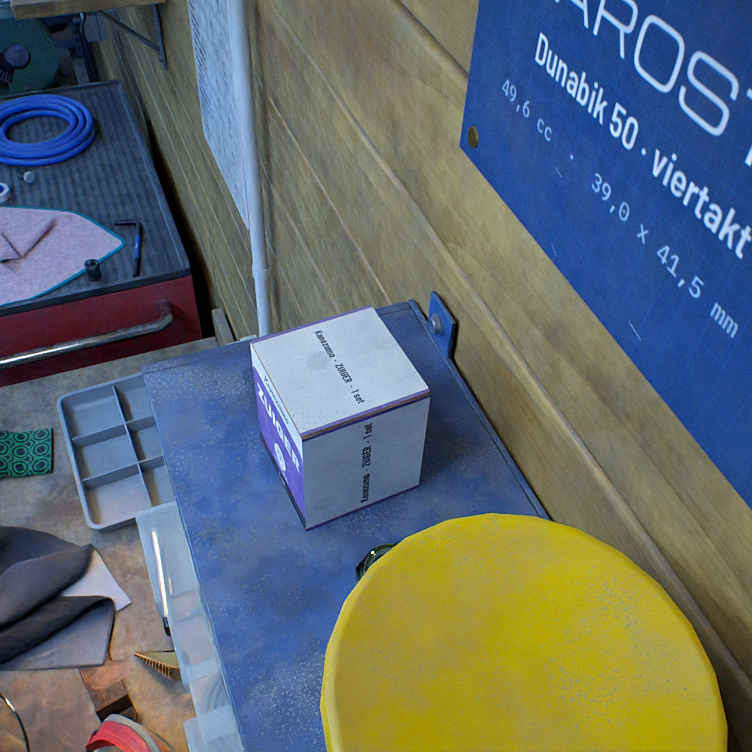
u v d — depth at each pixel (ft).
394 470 1.234
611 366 1.016
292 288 2.702
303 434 1.072
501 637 0.812
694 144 0.774
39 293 4.500
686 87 0.765
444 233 1.402
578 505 1.193
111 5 3.586
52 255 4.727
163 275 4.623
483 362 1.387
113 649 3.394
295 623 1.138
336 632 0.804
